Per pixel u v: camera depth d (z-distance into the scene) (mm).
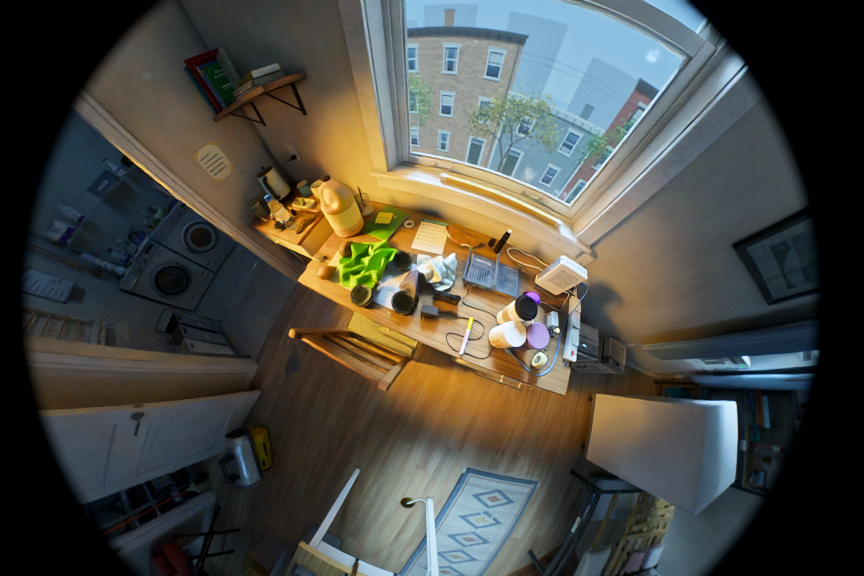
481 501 794
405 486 867
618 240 398
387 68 278
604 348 831
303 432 991
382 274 647
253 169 618
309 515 691
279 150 627
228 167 485
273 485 762
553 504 708
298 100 354
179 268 1019
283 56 194
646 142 164
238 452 621
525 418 1045
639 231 320
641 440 449
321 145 564
